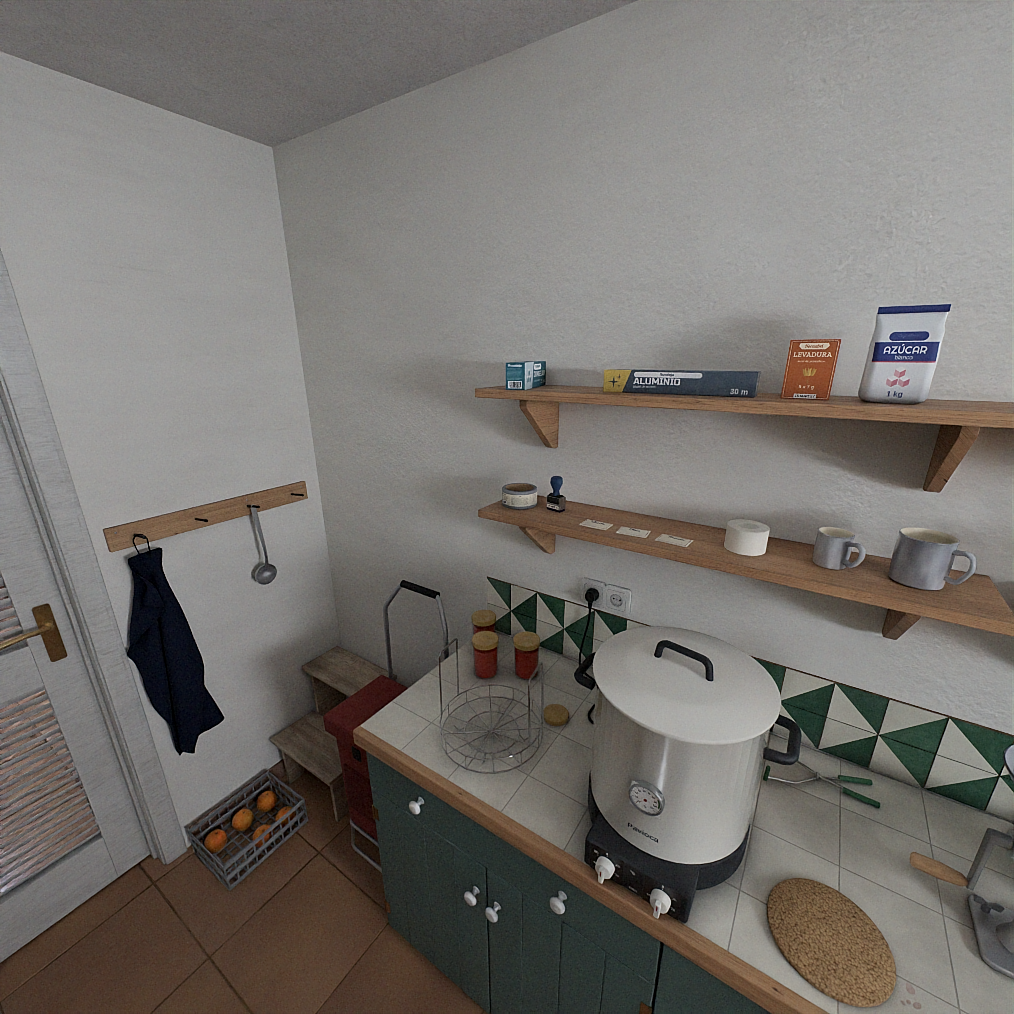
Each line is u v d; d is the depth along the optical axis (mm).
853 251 890
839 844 944
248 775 2007
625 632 1011
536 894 1034
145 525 1520
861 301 903
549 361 1292
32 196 1204
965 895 855
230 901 1660
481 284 1343
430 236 1393
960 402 824
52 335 1278
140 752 1631
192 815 1835
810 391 879
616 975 960
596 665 906
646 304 1116
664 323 1105
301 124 1486
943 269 831
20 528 1353
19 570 1367
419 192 1374
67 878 1599
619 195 1084
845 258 899
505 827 982
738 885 873
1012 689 935
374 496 1858
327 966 1483
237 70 1201
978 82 753
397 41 1092
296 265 1746
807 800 1037
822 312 939
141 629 1521
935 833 965
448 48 1118
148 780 1669
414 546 1807
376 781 1297
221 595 1779
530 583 1541
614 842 870
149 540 1536
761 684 845
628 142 1046
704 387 966
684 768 765
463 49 1122
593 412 1262
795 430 1019
